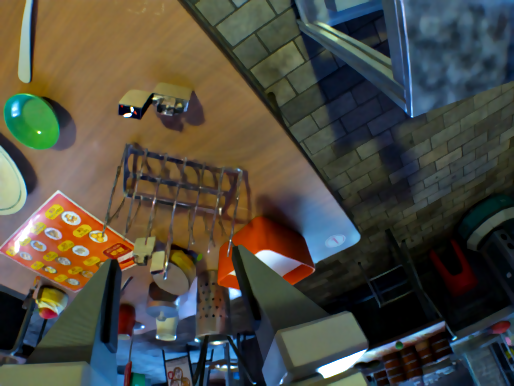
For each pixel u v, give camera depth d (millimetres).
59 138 275
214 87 270
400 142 1294
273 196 400
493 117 1229
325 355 55
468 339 1746
